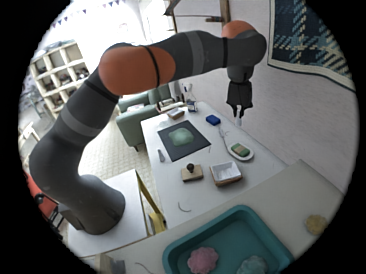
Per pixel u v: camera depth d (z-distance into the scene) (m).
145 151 2.117
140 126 1.906
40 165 0.379
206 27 0.908
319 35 0.350
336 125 0.405
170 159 0.823
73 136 0.395
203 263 0.343
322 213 0.391
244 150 0.747
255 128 0.816
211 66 0.446
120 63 0.311
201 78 1.264
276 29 0.464
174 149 0.874
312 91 0.451
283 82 0.550
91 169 1.978
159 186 0.690
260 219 0.402
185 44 0.386
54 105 3.113
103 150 2.298
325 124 0.442
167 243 0.419
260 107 0.723
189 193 0.637
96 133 0.435
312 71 0.416
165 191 0.664
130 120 1.815
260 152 0.756
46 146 0.414
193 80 1.458
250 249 0.367
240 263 0.343
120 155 2.132
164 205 0.608
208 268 0.335
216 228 0.419
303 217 0.402
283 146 0.660
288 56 0.462
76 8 2.455
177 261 0.371
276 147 0.707
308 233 0.359
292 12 0.380
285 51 0.465
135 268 0.367
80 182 0.487
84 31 2.761
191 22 1.065
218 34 0.823
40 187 0.386
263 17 0.515
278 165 0.671
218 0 0.703
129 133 1.892
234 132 0.923
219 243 0.395
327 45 0.340
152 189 1.581
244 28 0.442
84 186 0.502
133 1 2.829
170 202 0.616
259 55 0.447
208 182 0.666
